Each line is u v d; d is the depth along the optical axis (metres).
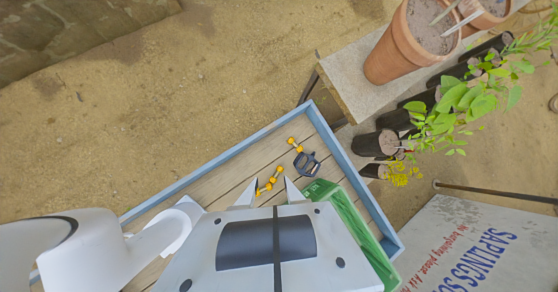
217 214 0.118
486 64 0.404
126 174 1.070
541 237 0.839
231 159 0.485
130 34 1.123
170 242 0.329
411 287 1.008
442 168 1.594
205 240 0.094
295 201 0.148
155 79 1.144
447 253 1.052
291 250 0.080
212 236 0.097
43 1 0.780
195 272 0.075
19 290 0.090
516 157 1.837
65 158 1.008
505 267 0.828
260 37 1.324
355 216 0.394
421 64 0.314
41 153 0.985
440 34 0.308
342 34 1.484
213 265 0.078
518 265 0.804
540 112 1.992
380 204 1.428
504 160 1.788
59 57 1.009
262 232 0.085
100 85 1.076
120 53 1.110
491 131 1.780
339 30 1.480
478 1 0.328
